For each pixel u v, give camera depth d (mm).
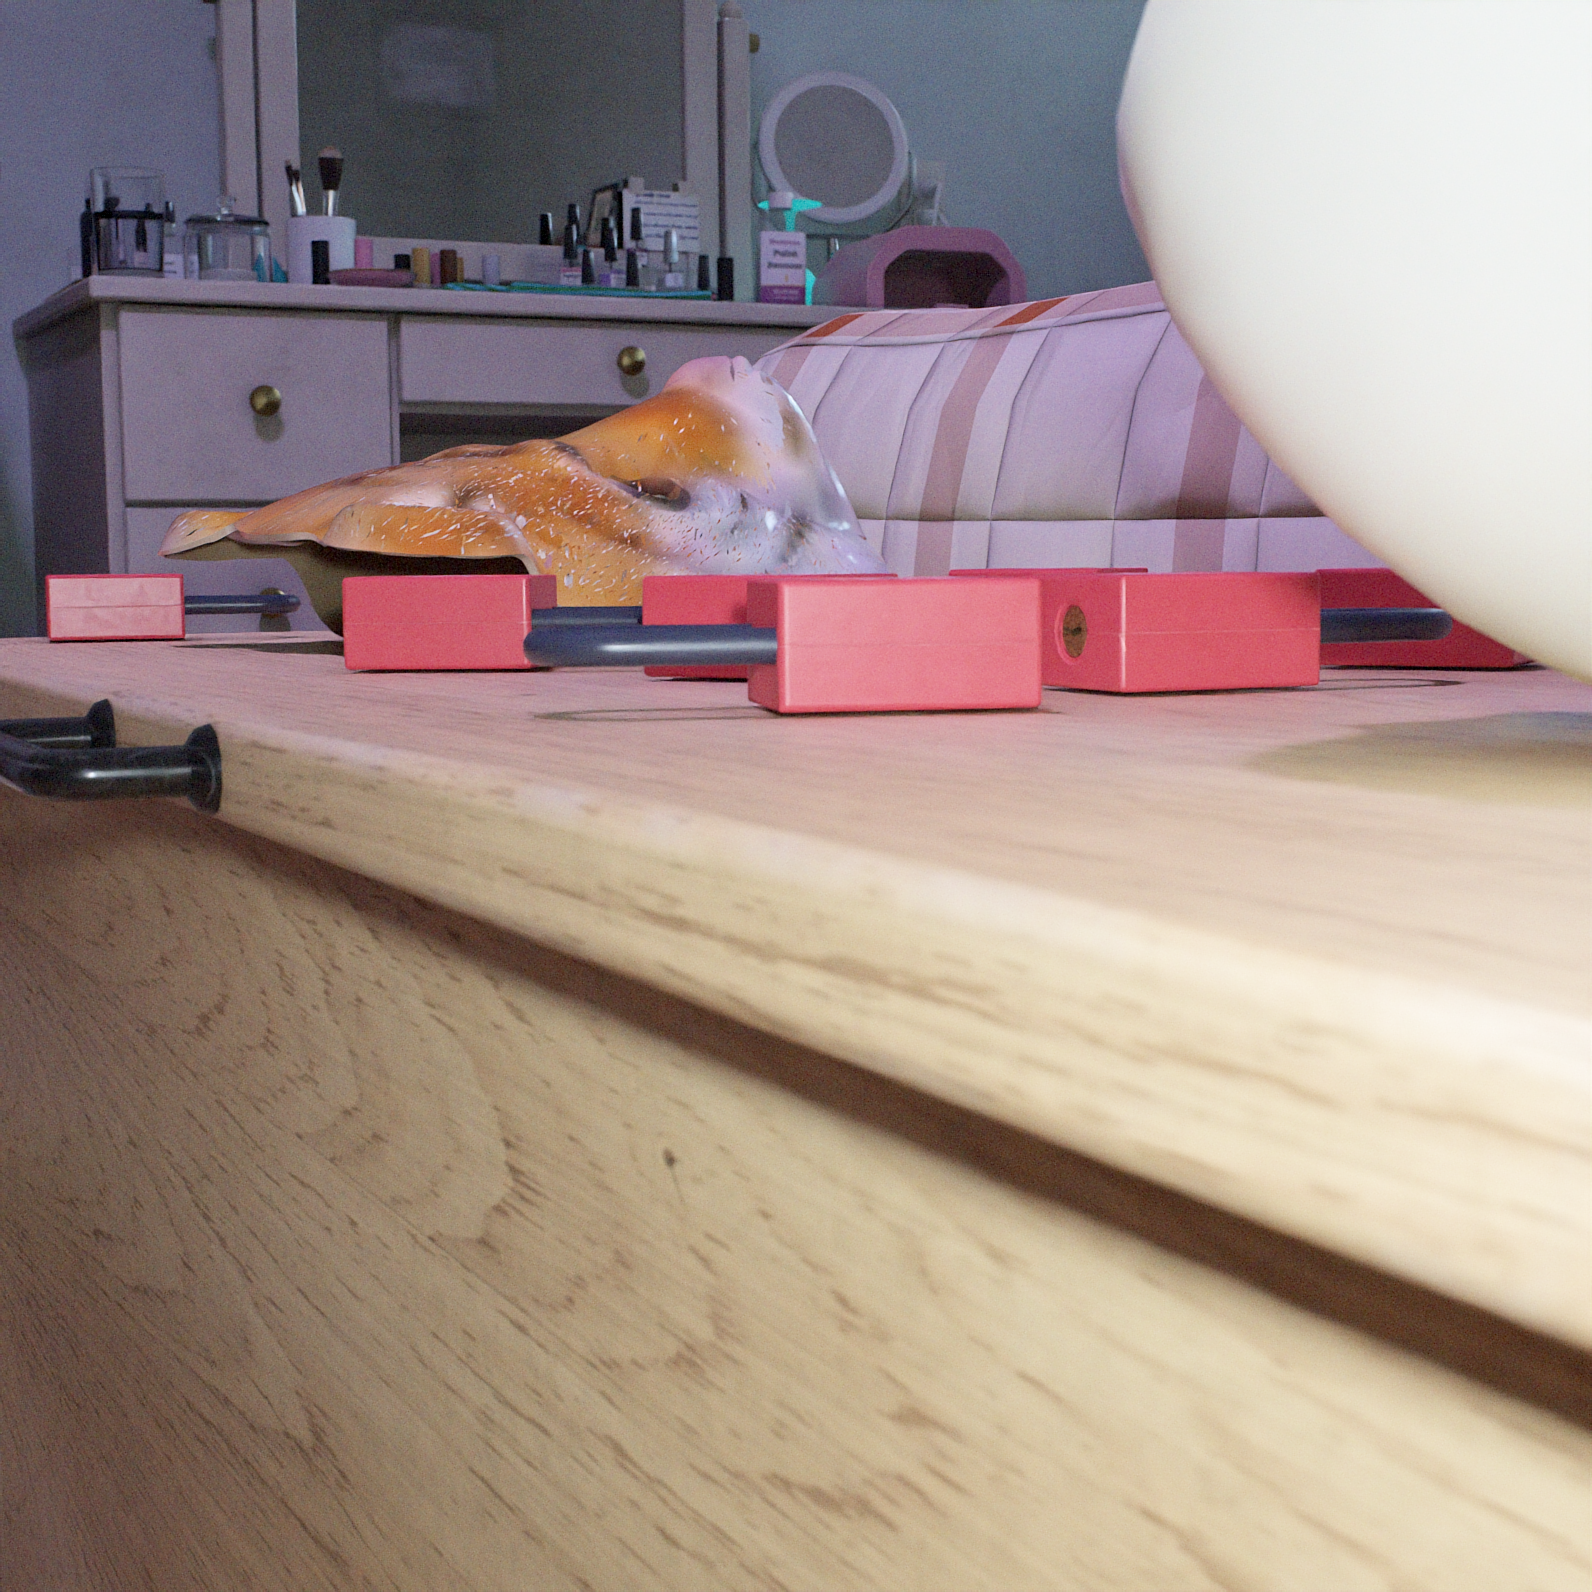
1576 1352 184
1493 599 313
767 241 2838
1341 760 335
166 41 2778
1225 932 187
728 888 258
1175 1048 187
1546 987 160
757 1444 317
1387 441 299
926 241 2763
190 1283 622
